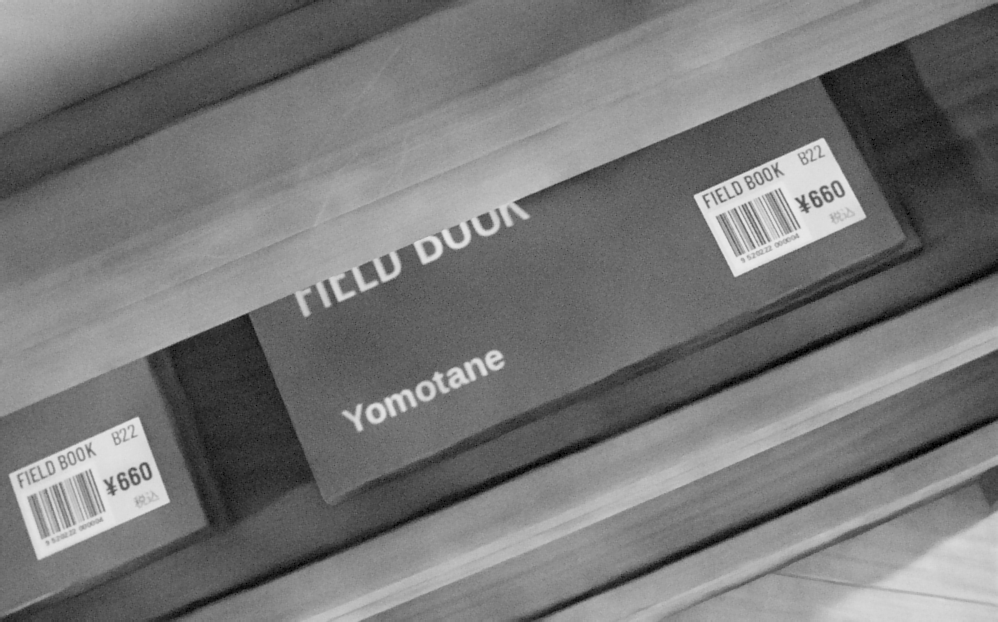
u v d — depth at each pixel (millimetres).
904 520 775
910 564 769
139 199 167
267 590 377
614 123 184
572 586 623
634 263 391
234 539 395
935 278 397
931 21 193
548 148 183
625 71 173
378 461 383
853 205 389
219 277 181
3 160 185
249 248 177
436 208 187
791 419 382
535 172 188
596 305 389
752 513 625
